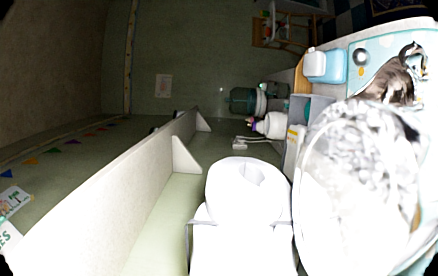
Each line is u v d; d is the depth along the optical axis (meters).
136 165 0.362
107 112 2.185
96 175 0.236
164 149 0.578
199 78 2.078
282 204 0.101
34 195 0.366
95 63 1.867
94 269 0.170
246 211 0.094
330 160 0.052
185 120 0.938
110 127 1.401
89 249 0.173
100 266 0.187
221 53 1.997
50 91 1.185
